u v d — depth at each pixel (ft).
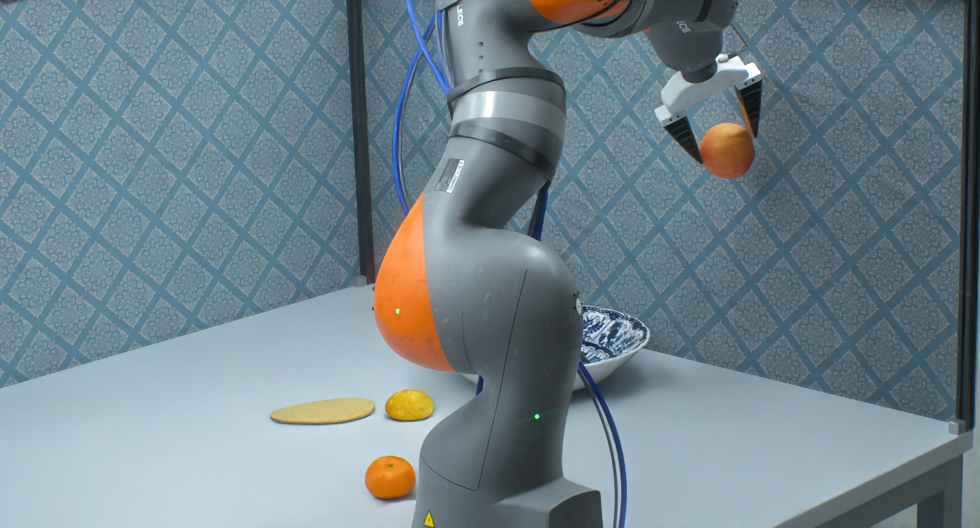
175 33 11.599
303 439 10.214
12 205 11.016
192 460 9.979
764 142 10.559
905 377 10.244
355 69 12.517
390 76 12.409
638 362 11.201
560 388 8.024
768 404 10.473
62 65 11.103
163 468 9.886
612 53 11.150
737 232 10.803
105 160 11.397
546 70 8.274
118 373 11.321
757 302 10.805
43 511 9.399
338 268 12.742
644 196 11.200
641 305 11.378
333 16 12.400
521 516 8.021
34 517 9.332
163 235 11.758
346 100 12.577
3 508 9.448
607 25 8.818
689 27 9.563
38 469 9.924
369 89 12.563
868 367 10.390
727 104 10.675
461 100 8.281
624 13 8.810
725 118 10.703
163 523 9.219
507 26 8.444
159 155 11.652
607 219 11.423
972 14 9.483
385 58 12.408
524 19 8.441
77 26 11.131
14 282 11.099
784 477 9.500
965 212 9.739
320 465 9.859
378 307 8.082
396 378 11.080
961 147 9.748
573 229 11.618
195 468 9.873
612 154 11.299
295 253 12.478
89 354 11.521
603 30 8.969
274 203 12.302
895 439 9.921
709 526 8.978
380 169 12.642
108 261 11.516
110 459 10.027
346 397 10.807
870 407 10.372
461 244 7.979
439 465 8.121
